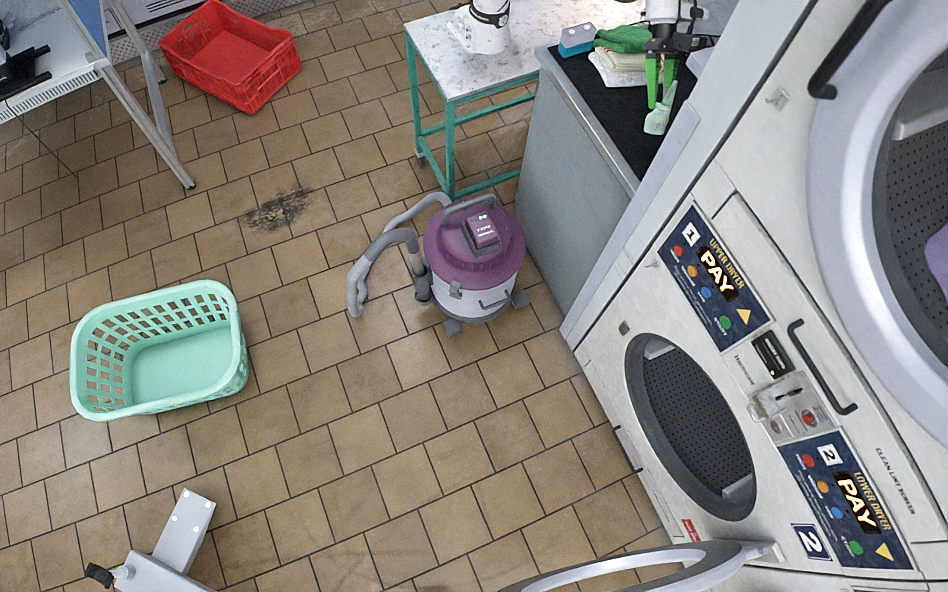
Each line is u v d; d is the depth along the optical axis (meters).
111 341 2.017
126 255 2.176
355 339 2.035
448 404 1.937
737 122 0.844
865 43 0.529
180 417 1.902
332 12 2.798
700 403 1.749
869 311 0.660
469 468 1.845
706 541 1.344
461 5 1.579
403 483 1.822
